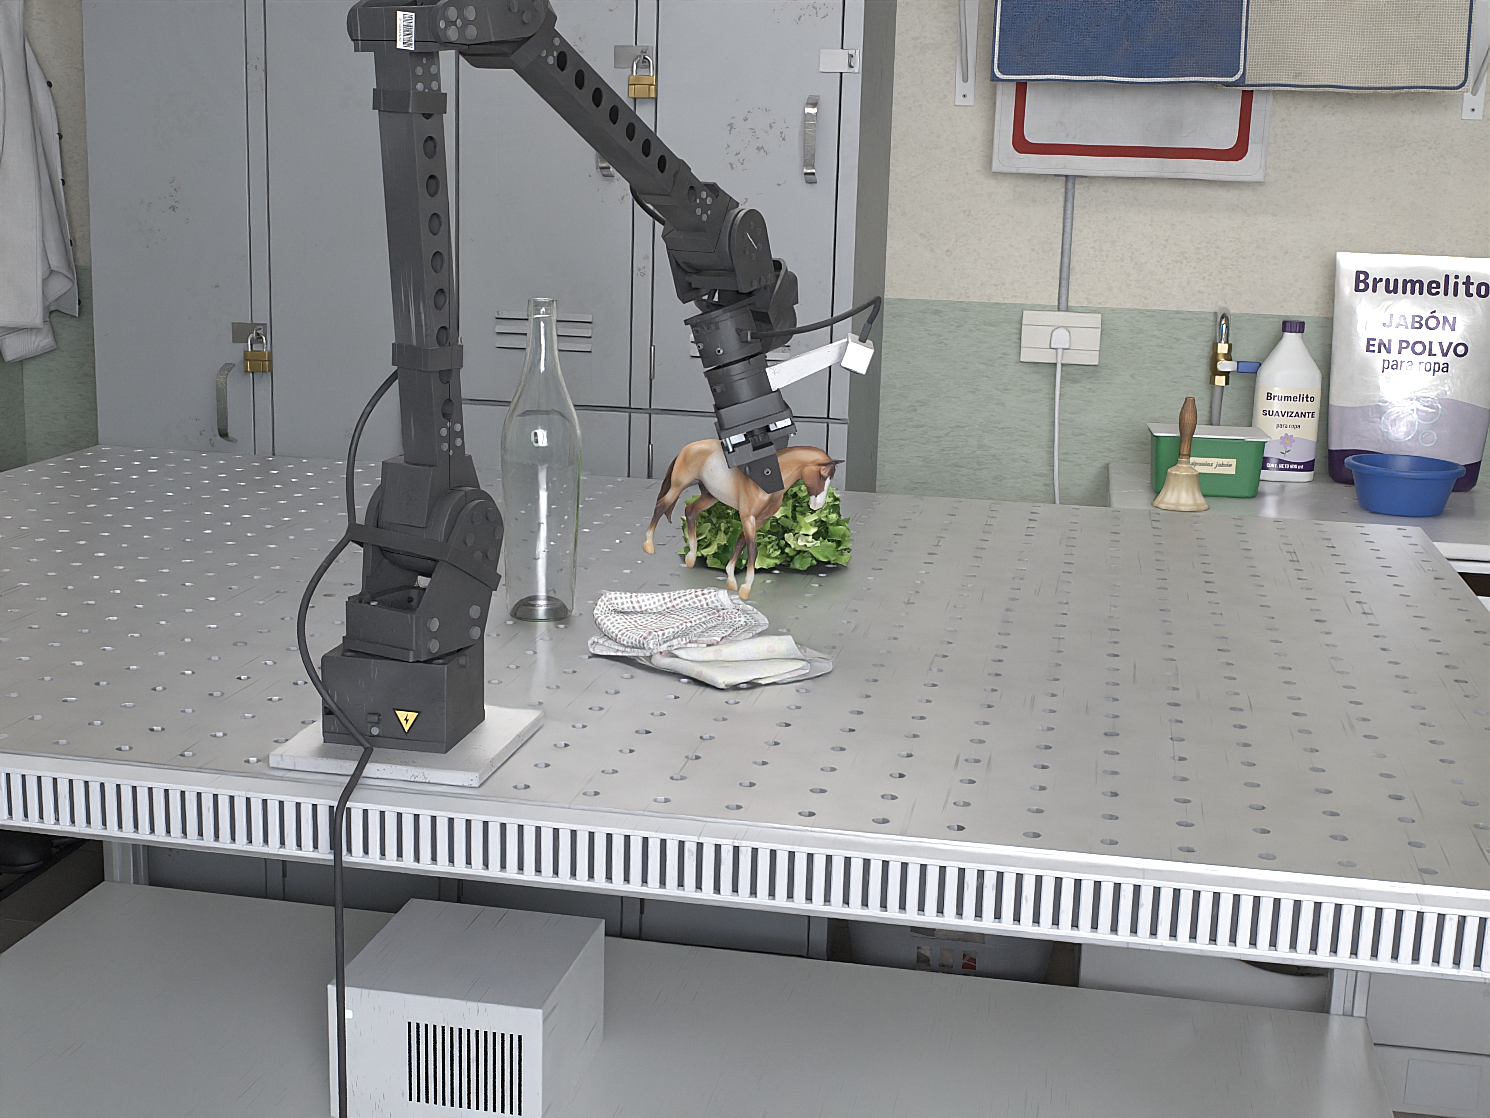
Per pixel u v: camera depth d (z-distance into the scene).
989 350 3.181
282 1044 2.342
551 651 1.703
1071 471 3.197
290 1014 2.423
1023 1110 2.232
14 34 3.194
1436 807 1.350
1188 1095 2.278
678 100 2.733
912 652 1.735
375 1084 2.151
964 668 1.685
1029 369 3.175
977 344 3.183
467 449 2.898
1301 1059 2.377
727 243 1.675
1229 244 3.077
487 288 2.841
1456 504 2.822
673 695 1.578
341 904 1.291
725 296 1.769
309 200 2.864
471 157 2.805
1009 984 2.574
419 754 1.370
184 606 1.827
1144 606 1.940
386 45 1.307
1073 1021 2.467
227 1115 2.166
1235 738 1.501
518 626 1.788
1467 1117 2.682
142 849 2.854
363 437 2.925
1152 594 1.995
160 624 1.757
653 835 1.268
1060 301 3.128
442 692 1.365
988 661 1.711
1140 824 1.300
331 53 2.812
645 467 2.852
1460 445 2.900
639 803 1.314
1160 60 2.750
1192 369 3.127
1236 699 1.611
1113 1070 2.336
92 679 1.573
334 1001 2.140
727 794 1.338
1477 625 1.899
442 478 1.390
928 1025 2.445
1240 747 1.478
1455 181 2.994
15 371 3.488
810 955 2.963
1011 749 1.458
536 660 1.672
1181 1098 2.270
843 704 1.565
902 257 3.176
